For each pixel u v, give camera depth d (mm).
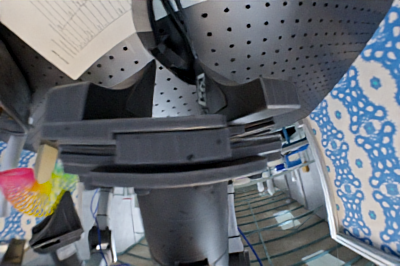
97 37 103
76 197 587
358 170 194
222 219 53
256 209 8781
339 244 1781
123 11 90
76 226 126
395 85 79
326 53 158
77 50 105
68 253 88
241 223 7255
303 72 206
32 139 263
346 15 86
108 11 84
